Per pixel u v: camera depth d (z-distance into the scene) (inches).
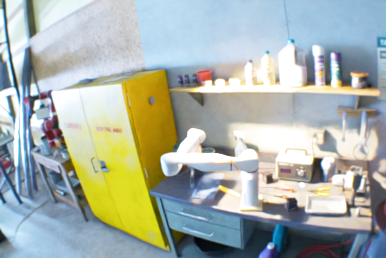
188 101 79.41
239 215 53.50
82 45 97.10
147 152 73.98
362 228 38.42
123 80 68.86
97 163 84.87
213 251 71.47
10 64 129.37
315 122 60.47
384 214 46.68
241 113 71.32
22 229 102.63
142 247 90.76
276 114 65.75
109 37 87.08
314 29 51.81
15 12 137.35
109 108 69.55
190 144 57.09
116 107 67.70
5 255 82.06
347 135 56.57
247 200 53.00
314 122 60.62
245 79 66.78
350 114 53.72
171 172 51.23
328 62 53.06
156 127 76.92
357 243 40.44
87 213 115.96
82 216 108.64
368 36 44.82
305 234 74.16
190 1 65.70
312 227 44.51
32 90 154.47
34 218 112.48
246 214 52.34
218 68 69.74
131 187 78.71
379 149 52.32
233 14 61.14
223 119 75.22
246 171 49.80
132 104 67.60
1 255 81.55
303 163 56.64
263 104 66.73
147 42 78.98
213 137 79.58
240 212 53.17
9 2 140.22
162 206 68.51
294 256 66.52
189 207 62.61
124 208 87.08
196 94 73.05
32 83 151.06
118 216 92.59
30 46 125.06
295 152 61.74
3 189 146.64
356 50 47.91
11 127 221.30
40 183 151.98
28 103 95.86
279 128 66.75
